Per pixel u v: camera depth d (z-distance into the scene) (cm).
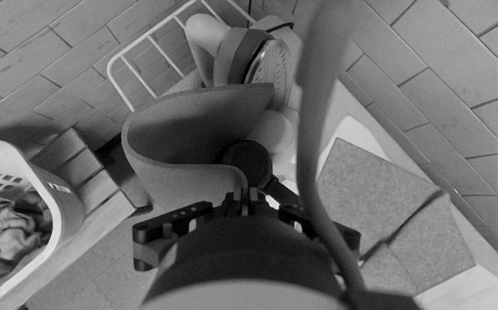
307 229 17.5
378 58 60.6
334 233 11.3
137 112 22.4
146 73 105.8
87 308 128.0
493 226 66.9
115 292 129.4
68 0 60.0
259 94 25.4
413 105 61.7
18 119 78.2
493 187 58.7
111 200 92.2
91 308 128.0
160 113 24.8
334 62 5.8
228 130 34.3
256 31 26.7
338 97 55.0
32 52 64.2
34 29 59.9
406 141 72.2
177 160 42.2
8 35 57.0
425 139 65.8
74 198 87.3
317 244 16.0
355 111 54.7
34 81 71.4
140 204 135.9
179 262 9.1
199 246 9.5
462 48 44.4
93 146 123.6
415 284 48.9
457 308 49.7
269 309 5.2
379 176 52.5
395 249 48.9
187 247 9.9
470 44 43.0
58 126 93.9
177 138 33.9
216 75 34.1
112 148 138.7
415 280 49.9
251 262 7.9
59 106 86.1
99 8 67.3
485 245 51.6
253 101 26.7
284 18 79.0
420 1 44.7
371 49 60.5
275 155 38.7
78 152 95.2
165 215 17.5
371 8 53.4
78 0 61.7
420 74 54.5
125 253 132.3
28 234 82.0
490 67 42.9
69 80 80.0
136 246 15.5
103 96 98.3
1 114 72.4
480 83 45.9
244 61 27.4
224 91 23.8
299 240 10.3
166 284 8.1
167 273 8.9
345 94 55.1
